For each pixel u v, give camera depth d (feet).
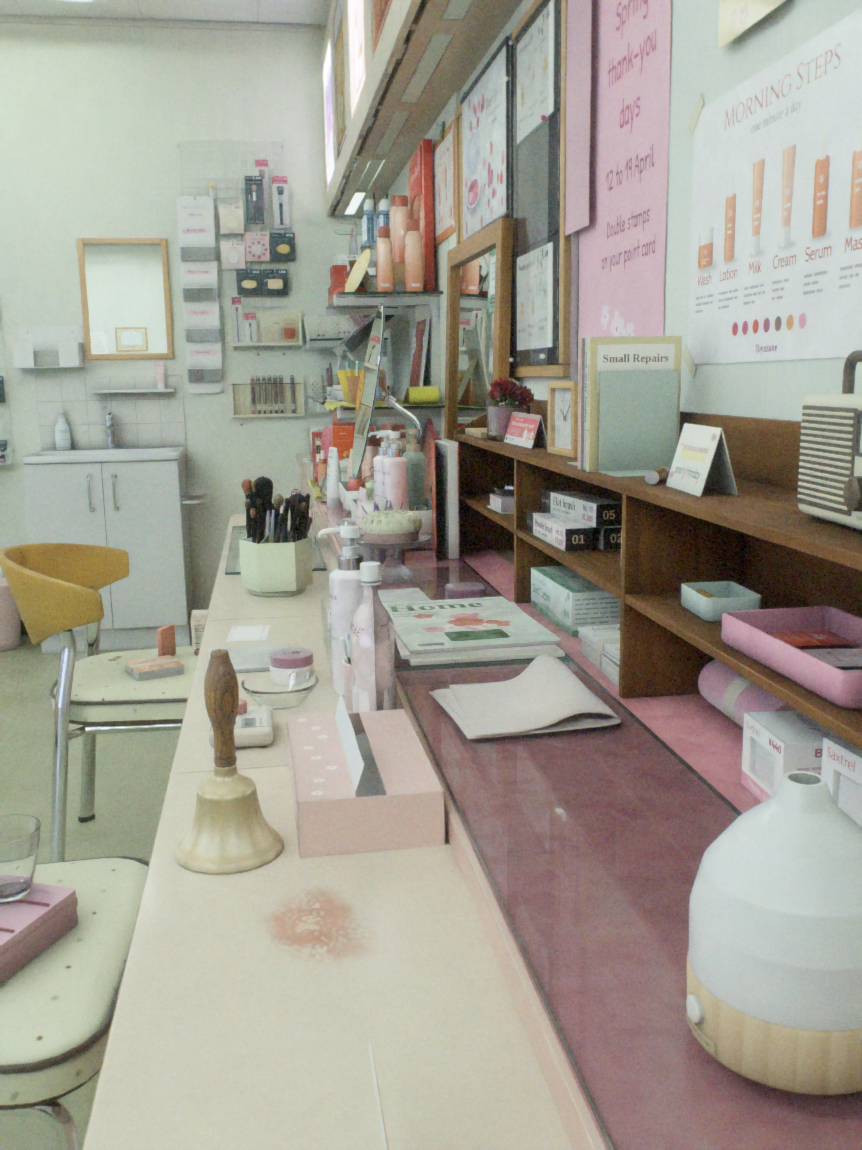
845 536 2.305
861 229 2.877
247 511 5.809
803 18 3.139
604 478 3.643
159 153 14.208
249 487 5.861
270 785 3.086
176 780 3.136
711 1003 1.624
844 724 2.188
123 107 14.037
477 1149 1.625
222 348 14.797
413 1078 1.791
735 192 3.622
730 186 3.658
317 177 14.568
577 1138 1.580
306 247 14.716
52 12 13.543
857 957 1.513
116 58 13.915
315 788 2.669
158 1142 1.651
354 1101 1.737
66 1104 5.297
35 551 7.870
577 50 5.162
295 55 14.237
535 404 6.183
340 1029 1.929
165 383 14.749
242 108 14.260
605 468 3.863
